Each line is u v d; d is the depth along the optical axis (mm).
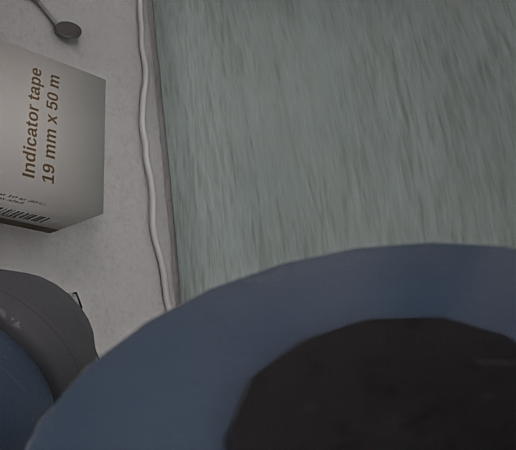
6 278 76
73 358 74
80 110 439
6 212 434
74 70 440
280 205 495
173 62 585
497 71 358
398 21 411
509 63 351
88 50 541
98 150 445
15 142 398
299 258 481
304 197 478
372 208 434
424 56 398
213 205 547
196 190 562
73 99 436
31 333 71
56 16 521
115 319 521
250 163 517
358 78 439
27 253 472
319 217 468
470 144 377
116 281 527
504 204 361
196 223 561
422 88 401
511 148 355
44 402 70
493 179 366
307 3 470
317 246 469
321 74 463
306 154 476
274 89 498
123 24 577
